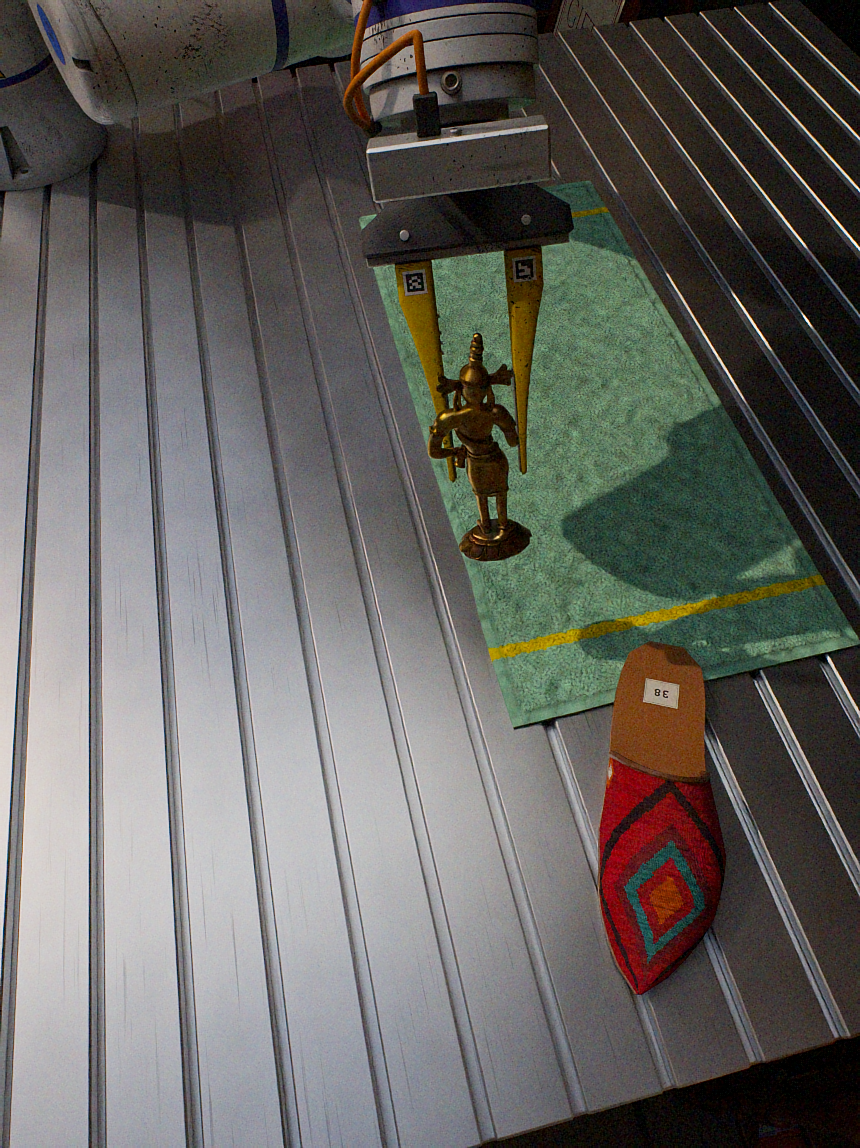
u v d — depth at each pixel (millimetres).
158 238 942
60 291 894
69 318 869
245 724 625
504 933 529
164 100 476
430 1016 504
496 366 809
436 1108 478
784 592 660
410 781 598
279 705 620
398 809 575
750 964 516
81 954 528
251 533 709
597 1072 487
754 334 843
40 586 684
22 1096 486
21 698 635
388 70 411
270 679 632
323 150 1035
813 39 1164
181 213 968
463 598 669
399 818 572
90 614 669
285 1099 493
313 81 1130
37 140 972
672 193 968
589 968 517
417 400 786
